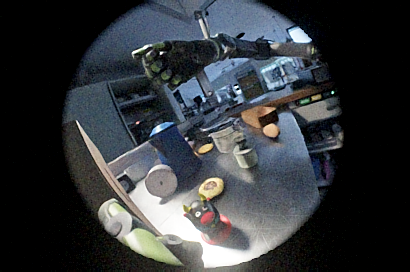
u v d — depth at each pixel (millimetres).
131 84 1603
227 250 99
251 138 400
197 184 286
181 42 168
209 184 235
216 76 6495
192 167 351
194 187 278
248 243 98
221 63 4423
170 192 288
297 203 112
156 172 279
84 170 70
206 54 197
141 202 295
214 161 370
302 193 121
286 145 252
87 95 947
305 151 192
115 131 1153
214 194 207
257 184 192
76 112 834
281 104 601
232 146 363
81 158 71
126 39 1204
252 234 107
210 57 204
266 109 460
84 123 893
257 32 2541
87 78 1009
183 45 171
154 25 1227
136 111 1934
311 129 697
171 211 218
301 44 254
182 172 336
